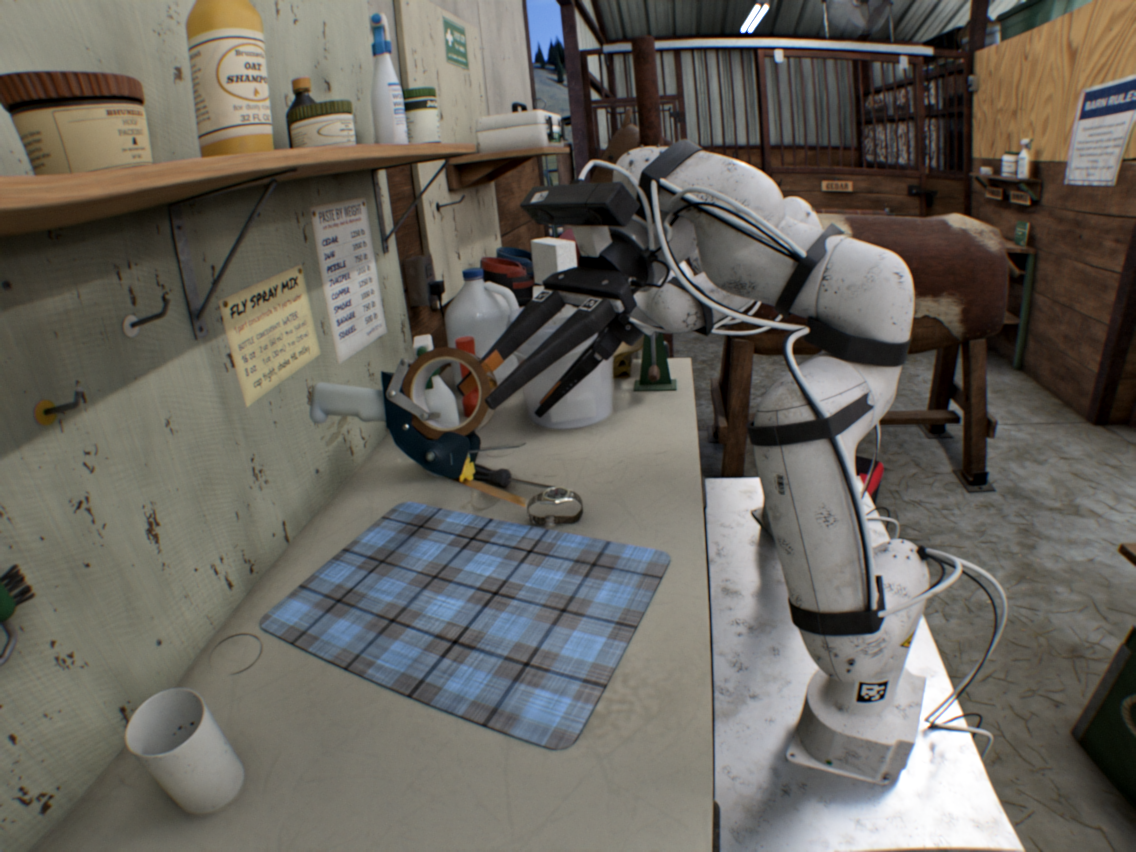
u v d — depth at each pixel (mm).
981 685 1400
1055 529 1948
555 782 473
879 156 6054
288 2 757
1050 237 2941
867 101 6114
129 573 535
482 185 1786
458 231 1586
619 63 6785
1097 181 2476
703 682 562
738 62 6530
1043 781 1110
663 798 446
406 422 497
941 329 2205
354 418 1055
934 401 2703
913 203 4009
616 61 6775
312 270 915
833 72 6348
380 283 1152
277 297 824
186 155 607
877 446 1006
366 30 1014
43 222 346
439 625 673
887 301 426
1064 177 2728
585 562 761
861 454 2709
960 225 2108
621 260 540
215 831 415
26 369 418
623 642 625
